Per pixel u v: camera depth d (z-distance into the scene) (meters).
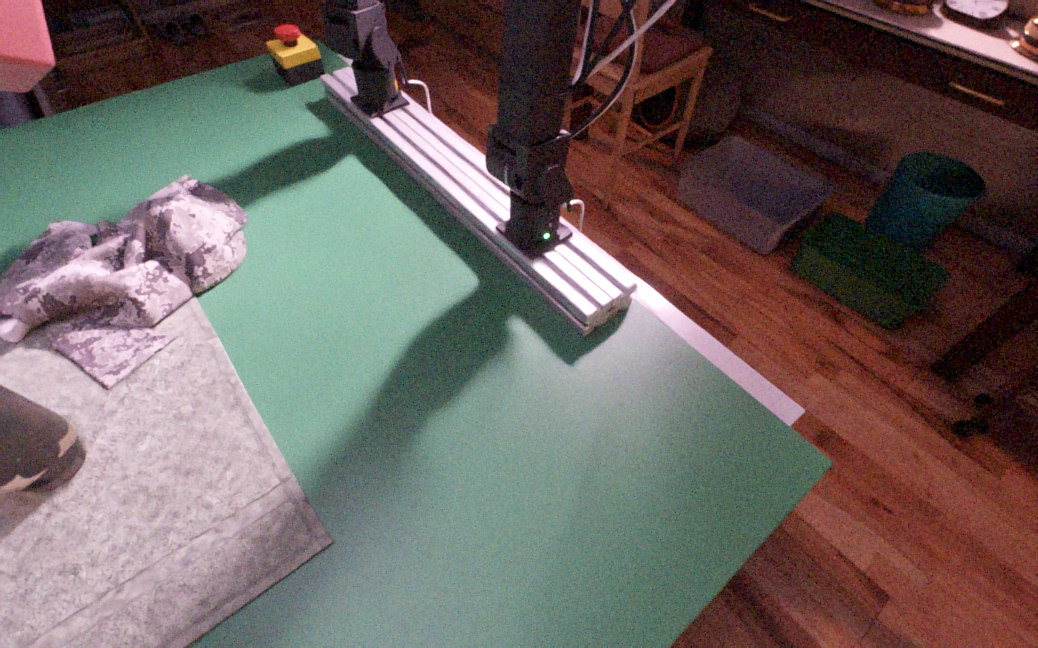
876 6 1.096
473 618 0.411
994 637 1.016
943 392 1.363
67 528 0.445
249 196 0.730
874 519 1.155
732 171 1.934
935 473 1.224
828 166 1.982
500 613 0.413
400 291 0.624
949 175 1.587
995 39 1.005
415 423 0.516
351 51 0.705
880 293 1.439
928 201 1.475
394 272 0.643
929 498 1.186
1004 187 1.640
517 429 0.513
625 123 1.554
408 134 0.761
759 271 1.628
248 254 0.659
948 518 1.159
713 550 0.445
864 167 1.921
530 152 0.484
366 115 0.792
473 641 0.401
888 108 1.778
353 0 0.659
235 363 0.556
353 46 0.696
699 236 1.725
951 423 1.307
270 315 0.598
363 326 0.590
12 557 0.430
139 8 2.600
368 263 0.652
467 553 0.441
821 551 1.111
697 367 0.562
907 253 1.533
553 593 0.423
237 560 0.431
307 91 0.911
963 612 1.043
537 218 0.576
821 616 1.035
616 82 1.492
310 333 0.583
